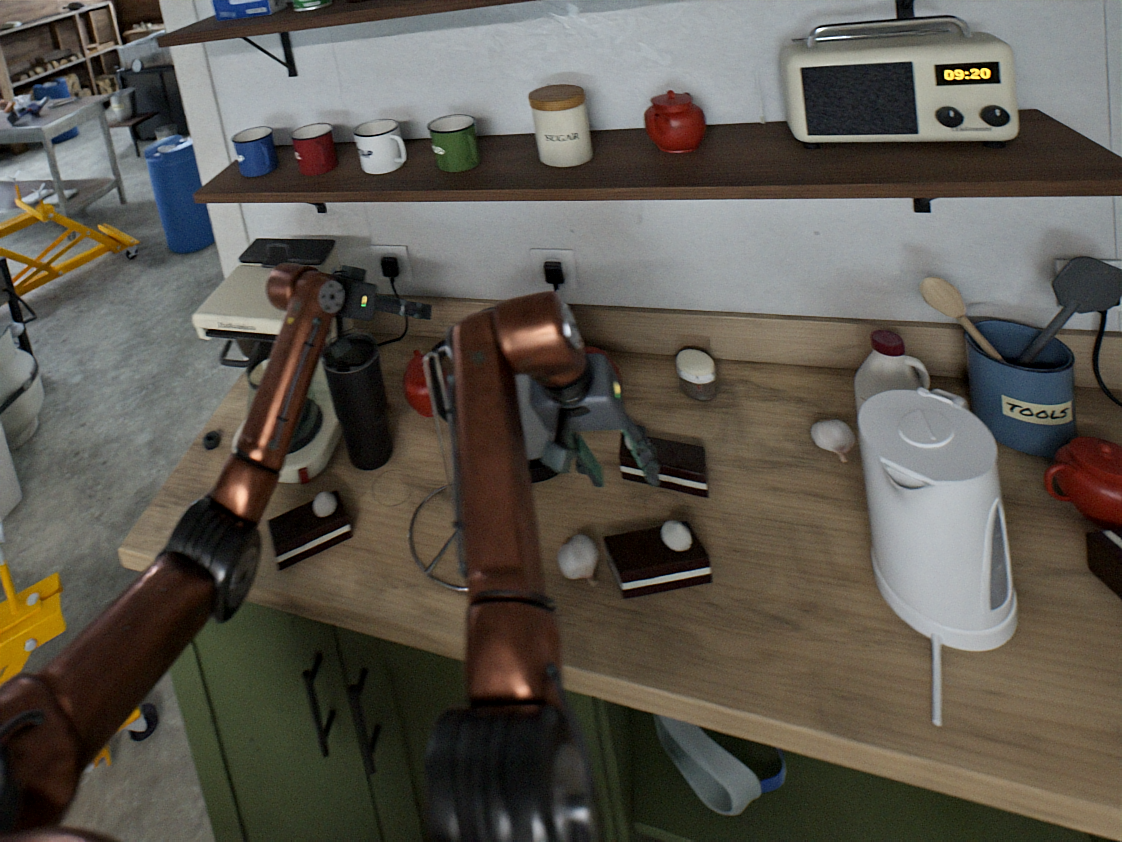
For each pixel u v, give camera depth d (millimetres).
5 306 3836
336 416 1149
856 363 1149
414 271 1463
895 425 791
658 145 1107
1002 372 949
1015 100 889
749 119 1154
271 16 1266
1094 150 863
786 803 919
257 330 1115
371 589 943
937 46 920
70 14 8008
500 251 1377
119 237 4182
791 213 1158
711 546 910
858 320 1144
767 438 1056
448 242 1418
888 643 766
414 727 955
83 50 8139
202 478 1197
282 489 1140
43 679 620
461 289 1428
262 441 907
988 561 727
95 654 651
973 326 970
